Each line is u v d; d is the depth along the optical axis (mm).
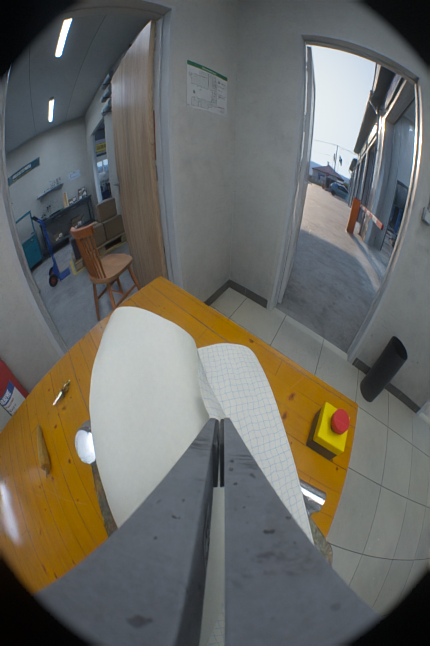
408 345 773
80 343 423
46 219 2653
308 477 238
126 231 1599
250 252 1550
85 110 2064
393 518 327
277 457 104
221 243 1514
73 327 1474
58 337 648
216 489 79
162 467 75
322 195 11618
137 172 968
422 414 731
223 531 58
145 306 536
